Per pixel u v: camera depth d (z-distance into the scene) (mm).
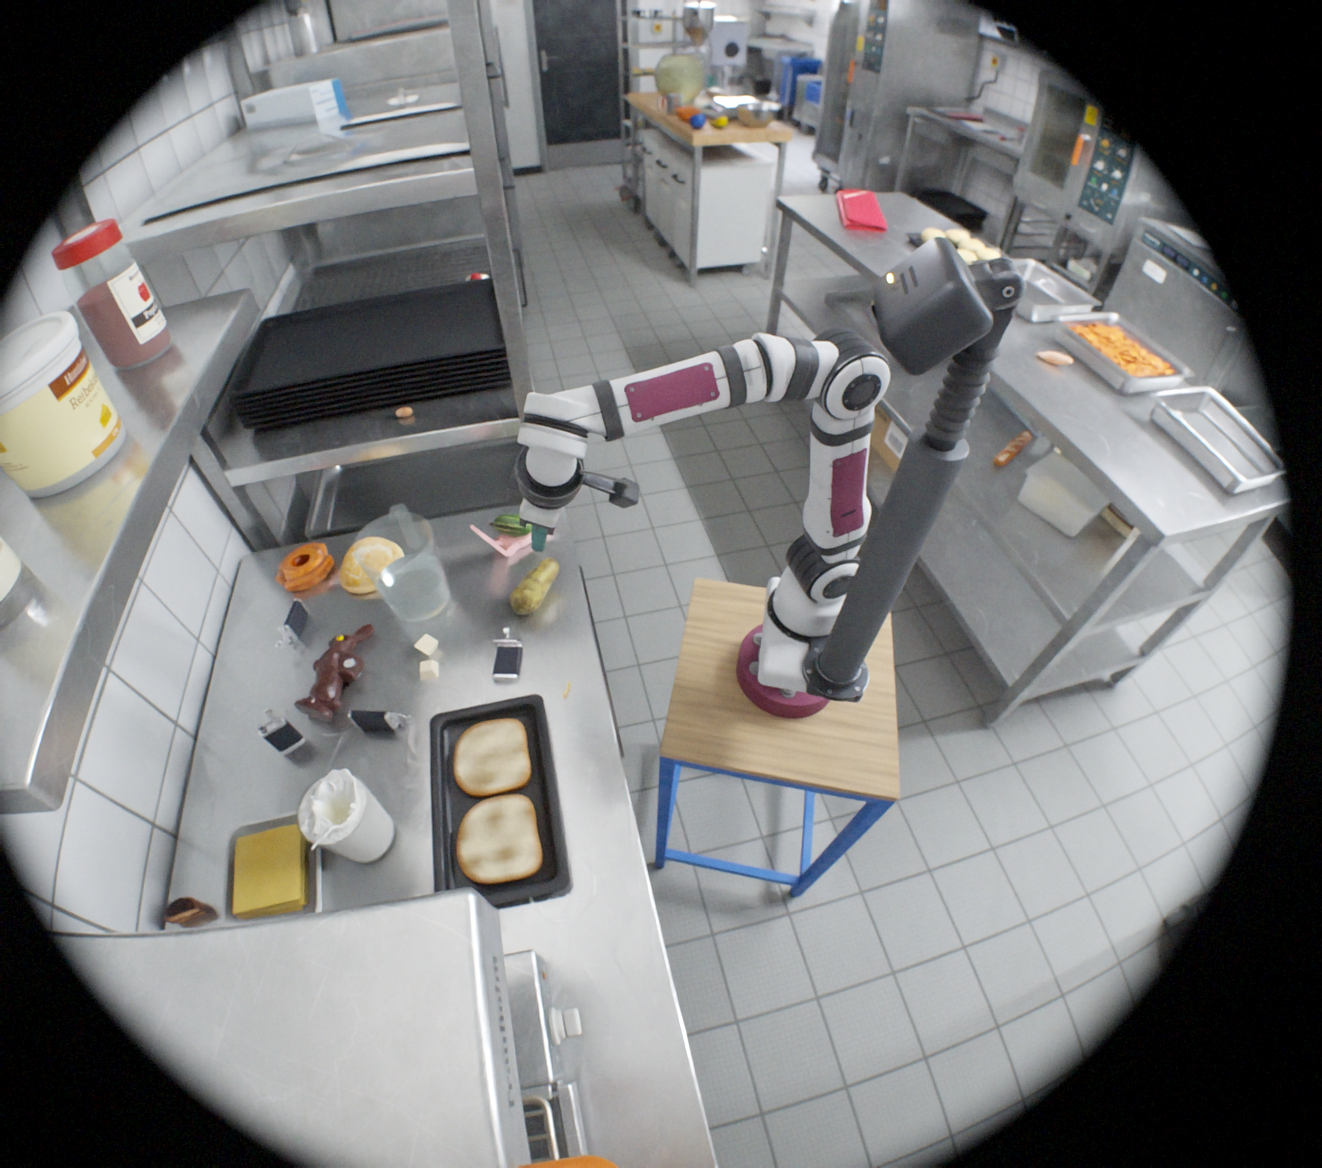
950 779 1600
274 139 1047
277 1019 283
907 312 385
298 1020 283
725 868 1364
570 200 5025
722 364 499
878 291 436
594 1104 534
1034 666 1455
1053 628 1678
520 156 5546
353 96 1386
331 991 294
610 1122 523
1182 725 1638
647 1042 571
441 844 698
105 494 443
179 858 701
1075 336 1393
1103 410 1269
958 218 3932
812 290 2482
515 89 5082
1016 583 1796
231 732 823
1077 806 1516
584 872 690
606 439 525
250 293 707
